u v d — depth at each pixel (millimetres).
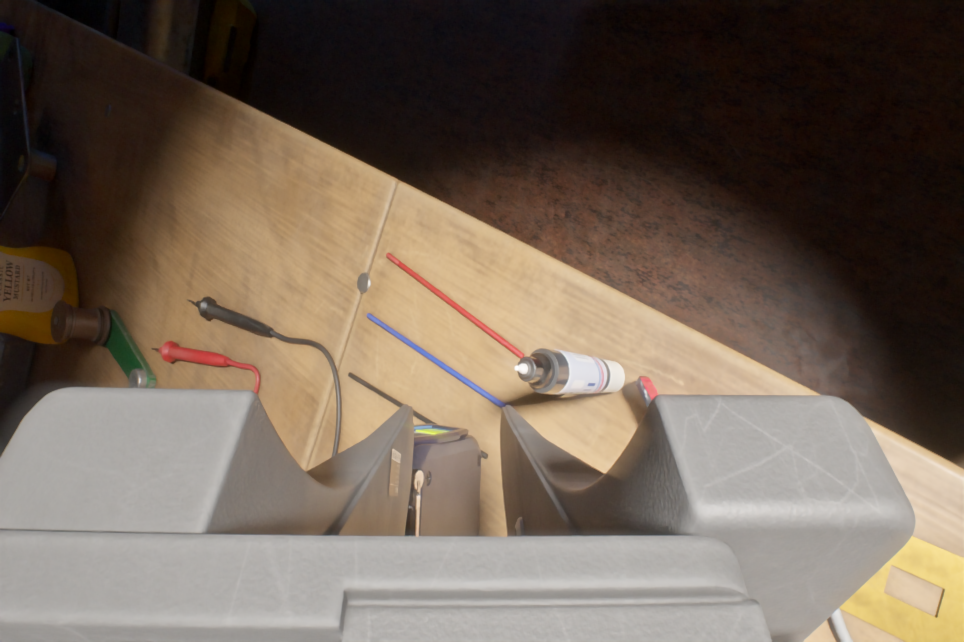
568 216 1262
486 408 346
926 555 228
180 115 553
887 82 962
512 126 1356
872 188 963
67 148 684
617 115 1219
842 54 1002
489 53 1408
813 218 1008
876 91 970
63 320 534
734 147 1089
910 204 933
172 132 558
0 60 719
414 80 1529
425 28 1524
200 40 1764
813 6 1033
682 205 1133
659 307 1141
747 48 1089
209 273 505
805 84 1031
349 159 425
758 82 1074
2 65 651
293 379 437
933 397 897
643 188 1177
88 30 681
